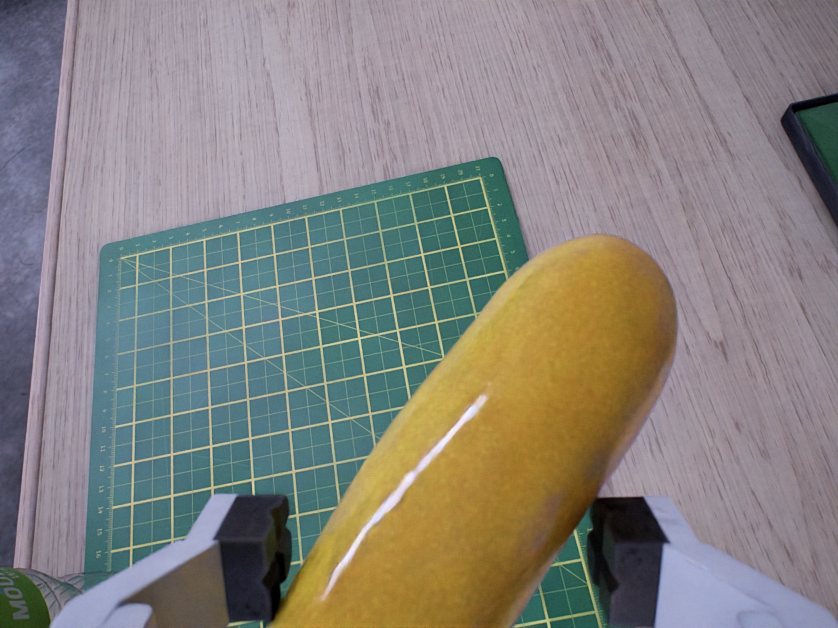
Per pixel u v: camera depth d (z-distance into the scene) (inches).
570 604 12.57
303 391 15.24
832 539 12.52
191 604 4.13
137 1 22.32
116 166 19.27
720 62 17.64
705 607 3.90
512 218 16.37
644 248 15.66
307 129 18.79
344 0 20.83
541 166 17.08
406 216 16.86
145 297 17.00
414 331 15.47
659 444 13.72
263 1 21.38
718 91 17.25
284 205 17.59
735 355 14.27
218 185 18.40
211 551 4.23
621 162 16.77
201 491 14.59
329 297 16.19
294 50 20.22
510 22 19.38
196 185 18.52
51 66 74.78
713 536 12.84
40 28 77.94
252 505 4.68
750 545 12.68
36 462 15.67
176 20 21.62
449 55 19.19
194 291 16.85
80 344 16.86
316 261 16.69
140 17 21.95
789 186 15.79
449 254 16.21
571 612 12.52
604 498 4.68
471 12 19.79
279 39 20.52
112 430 15.54
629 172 16.61
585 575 12.75
